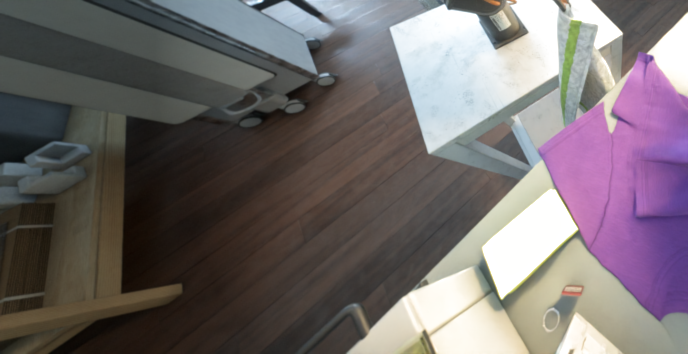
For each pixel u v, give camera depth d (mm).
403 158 1212
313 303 923
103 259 855
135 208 1082
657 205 346
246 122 1251
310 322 895
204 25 982
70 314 742
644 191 361
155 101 945
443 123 420
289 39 1378
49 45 732
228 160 1196
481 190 1139
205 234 1034
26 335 737
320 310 913
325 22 1697
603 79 496
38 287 788
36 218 872
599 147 401
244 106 1212
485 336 241
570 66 420
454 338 213
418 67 481
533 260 288
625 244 330
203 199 1104
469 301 257
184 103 1001
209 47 967
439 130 413
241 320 896
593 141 406
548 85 488
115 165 1036
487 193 1132
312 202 1103
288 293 937
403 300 202
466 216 1082
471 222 1070
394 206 1099
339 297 933
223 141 1245
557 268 318
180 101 991
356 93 1403
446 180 1160
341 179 1156
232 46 1069
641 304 298
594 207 354
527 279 311
